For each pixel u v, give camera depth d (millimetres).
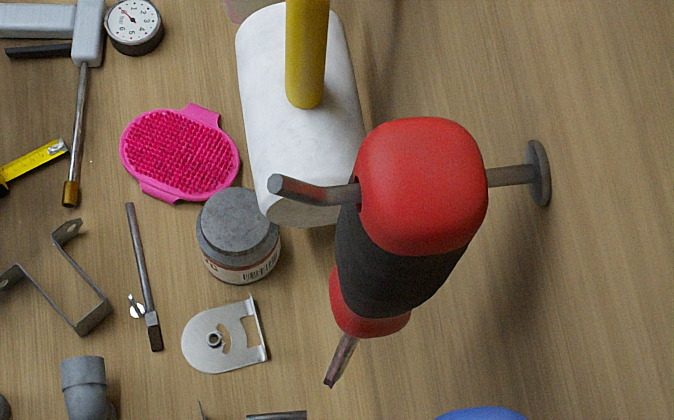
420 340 544
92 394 1037
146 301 1126
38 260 1150
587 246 243
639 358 219
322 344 1118
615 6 204
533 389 315
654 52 189
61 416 1090
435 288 296
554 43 246
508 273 326
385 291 290
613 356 236
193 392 1100
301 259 1152
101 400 1043
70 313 1129
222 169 1160
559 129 252
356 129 540
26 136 1202
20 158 1181
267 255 1095
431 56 402
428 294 298
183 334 1119
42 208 1171
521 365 326
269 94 538
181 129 1181
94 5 1233
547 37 251
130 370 1108
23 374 1106
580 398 267
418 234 256
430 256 267
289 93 525
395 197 254
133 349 1116
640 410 223
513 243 314
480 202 258
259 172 536
